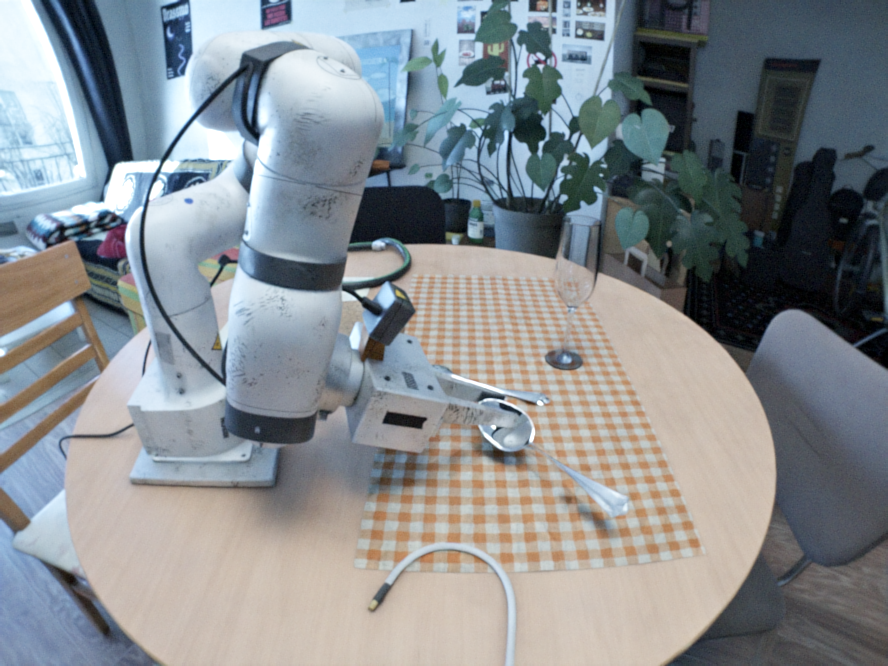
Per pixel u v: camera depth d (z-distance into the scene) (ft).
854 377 1.832
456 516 1.515
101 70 9.429
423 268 3.423
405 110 7.547
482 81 5.338
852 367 1.858
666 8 7.227
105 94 9.656
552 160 4.989
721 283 9.732
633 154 5.007
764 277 9.487
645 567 1.294
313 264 0.987
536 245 5.978
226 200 1.506
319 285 1.018
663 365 2.322
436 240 4.550
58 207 9.787
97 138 10.224
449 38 6.857
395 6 6.955
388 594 1.248
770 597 1.964
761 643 2.069
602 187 4.807
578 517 1.496
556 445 1.816
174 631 1.046
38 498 4.076
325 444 1.816
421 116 7.726
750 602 1.947
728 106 10.717
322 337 1.061
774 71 9.314
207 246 1.468
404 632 1.136
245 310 0.992
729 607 1.938
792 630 3.019
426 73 7.321
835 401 1.914
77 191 10.219
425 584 1.283
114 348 6.994
